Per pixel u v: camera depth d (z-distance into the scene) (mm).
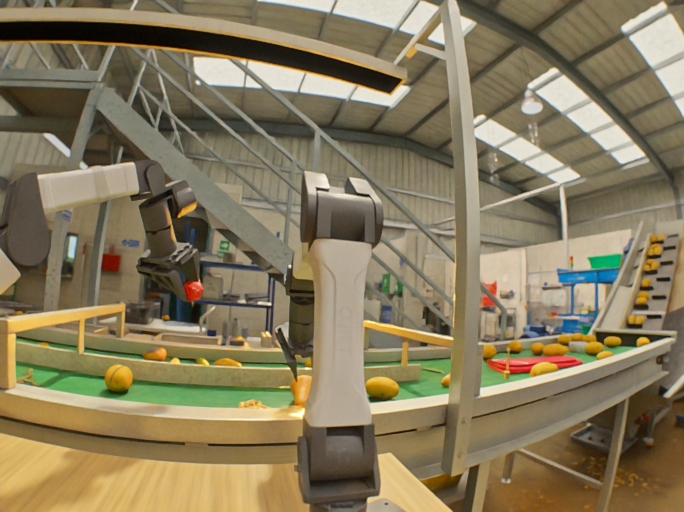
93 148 3057
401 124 9705
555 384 761
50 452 301
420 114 9089
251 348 1128
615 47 4723
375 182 2653
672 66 4441
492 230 11555
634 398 1338
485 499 1334
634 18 3889
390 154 10258
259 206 8367
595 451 1639
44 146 3743
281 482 387
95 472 300
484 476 666
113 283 3505
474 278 628
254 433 479
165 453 463
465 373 596
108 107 1949
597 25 4430
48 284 1651
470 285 622
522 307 7197
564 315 4652
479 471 661
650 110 5756
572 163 9466
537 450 1823
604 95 5979
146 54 2764
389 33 5629
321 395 295
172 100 7116
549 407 823
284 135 8920
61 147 2658
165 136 7742
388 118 9271
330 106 8422
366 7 4904
